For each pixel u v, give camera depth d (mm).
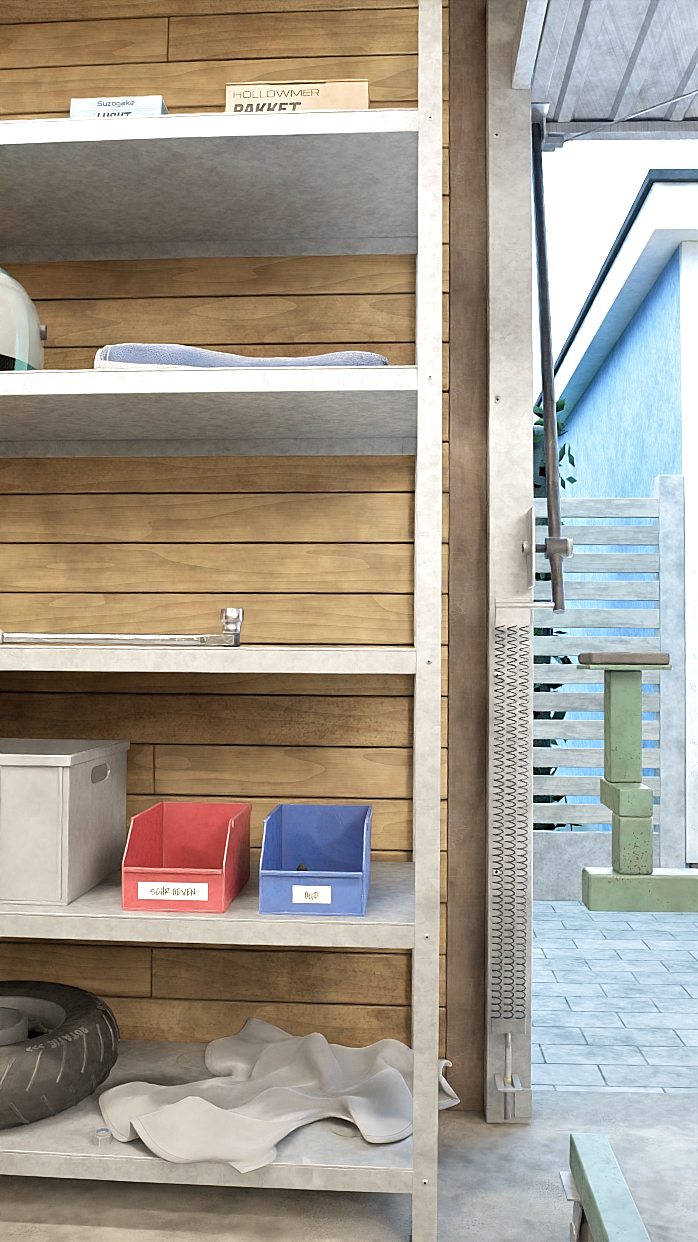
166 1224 1393
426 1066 1334
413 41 1852
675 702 3397
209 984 1804
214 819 1622
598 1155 1255
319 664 1367
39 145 1488
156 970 1811
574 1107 1784
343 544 1823
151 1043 1771
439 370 1371
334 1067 1565
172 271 1861
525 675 1680
